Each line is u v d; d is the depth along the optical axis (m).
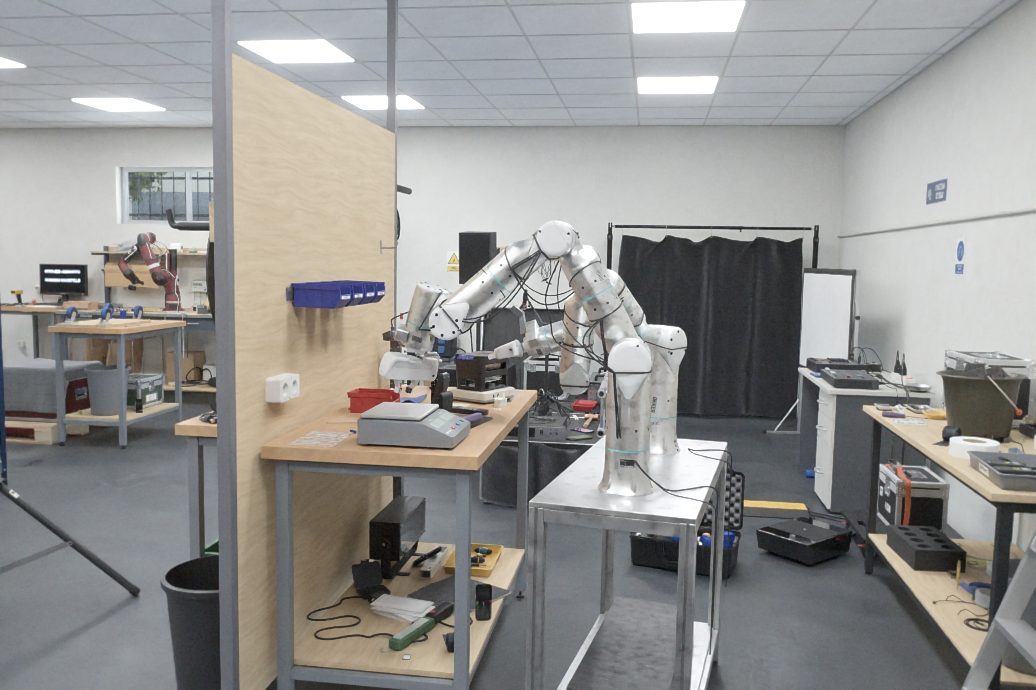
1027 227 4.057
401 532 3.523
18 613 3.520
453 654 2.745
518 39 5.132
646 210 8.377
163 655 3.178
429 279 8.750
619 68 5.856
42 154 9.241
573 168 8.442
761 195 8.209
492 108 7.493
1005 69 4.372
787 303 8.019
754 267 8.028
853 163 7.674
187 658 2.794
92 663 3.105
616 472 2.406
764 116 7.654
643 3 4.359
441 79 6.325
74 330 6.421
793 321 8.004
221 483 2.436
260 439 2.611
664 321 8.188
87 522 4.720
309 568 3.029
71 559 4.149
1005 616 2.555
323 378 3.102
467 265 6.657
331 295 2.779
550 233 2.375
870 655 3.286
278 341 2.716
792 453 6.775
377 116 8.051
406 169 8.682
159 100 7.411
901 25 4.675
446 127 8.586
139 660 3.135
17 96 7.335
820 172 8.113
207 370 8.901
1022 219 4.115
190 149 8.994
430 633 2.895
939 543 3.712
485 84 6.477
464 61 5.734
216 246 2.374
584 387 2.905
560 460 5.002
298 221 2.839
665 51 5.357
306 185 2.894
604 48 5.312
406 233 8.742
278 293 2.704
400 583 3.334
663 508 2.279
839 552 4.362
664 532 2.224
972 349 4.700
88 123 8.819
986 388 3.318
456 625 2.563
